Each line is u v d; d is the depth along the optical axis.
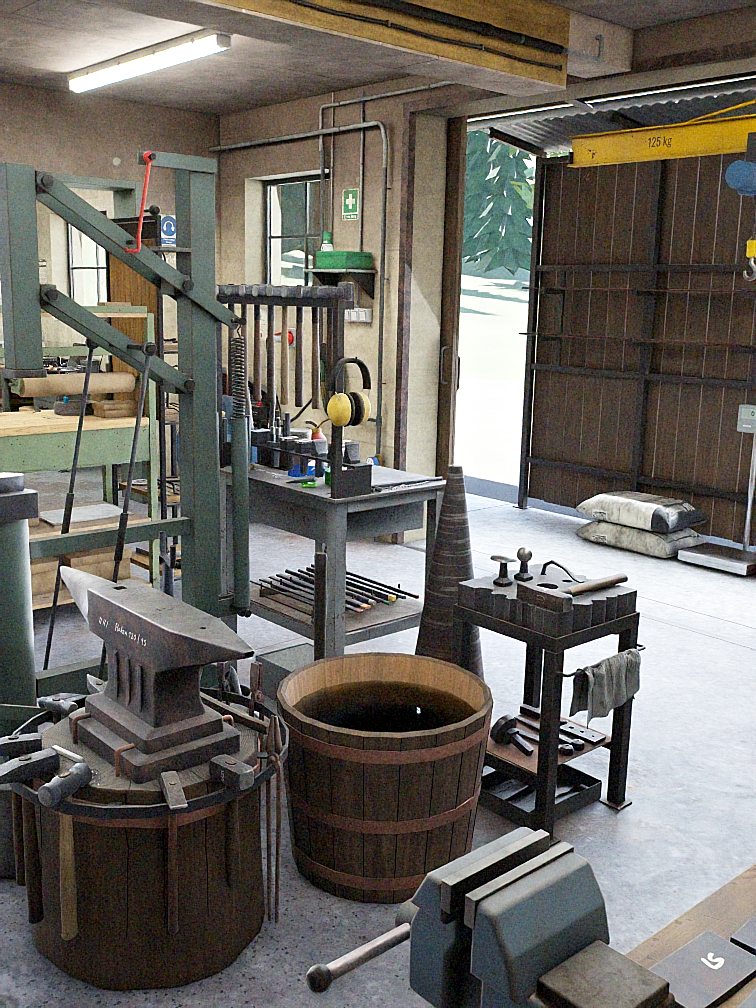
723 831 2.853
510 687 3.864
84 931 2.150
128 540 3.106
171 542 5.941
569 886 0.764
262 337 6.802
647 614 4.795
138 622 2.156
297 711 2.454
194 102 6.414
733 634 4.541
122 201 6.701
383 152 5.632
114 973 2.141
